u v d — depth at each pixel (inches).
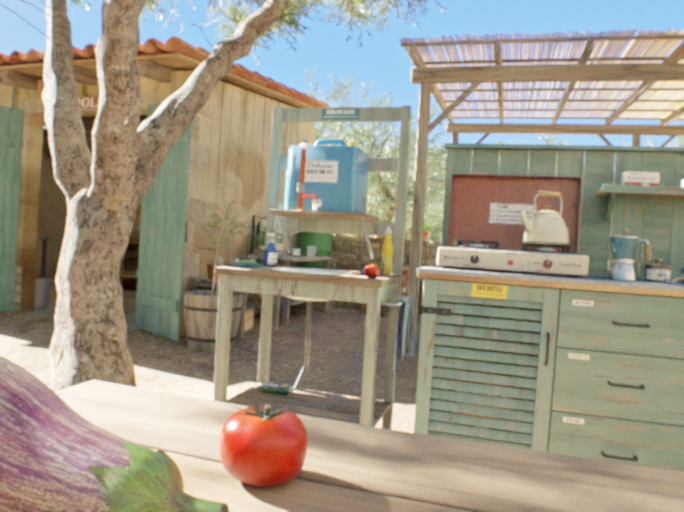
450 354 80.99
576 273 78.48
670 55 161.27
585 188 94.55
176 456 17.13
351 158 96.21
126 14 93.79
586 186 94.50
